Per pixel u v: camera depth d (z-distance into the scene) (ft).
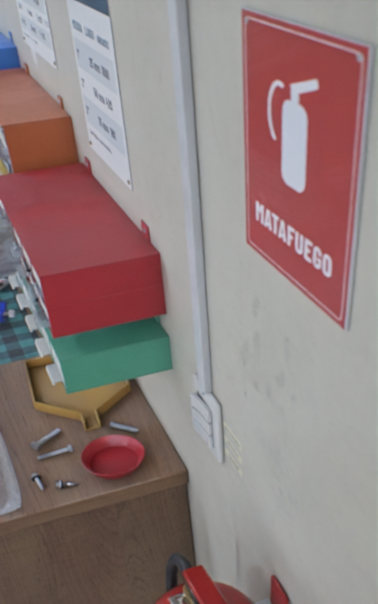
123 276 3.023
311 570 2.407
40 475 3.775
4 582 3.907
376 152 1.333
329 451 1.964
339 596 2.228
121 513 3.894
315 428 2.008
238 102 1.836
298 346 1.948
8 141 3.876
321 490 2.105
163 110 2.415
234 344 2.458
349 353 1.680
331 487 2.026
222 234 2.242
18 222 3.345
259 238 1.948
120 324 3.408
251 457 2.668
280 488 2.457
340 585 2.191
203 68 1.983
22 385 4.504
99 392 4.396
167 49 2.202
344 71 1.329
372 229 1.426
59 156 4.026
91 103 3.348
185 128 2.165
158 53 2.290
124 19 2.513
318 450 2.035
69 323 3.073
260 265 2.028
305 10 1.410
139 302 3.134
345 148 1.408
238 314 2.327
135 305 3.136
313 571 2.391
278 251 1.856
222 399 2.799
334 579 2.225
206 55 1.936
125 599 4.413
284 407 2.188
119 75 2.785
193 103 2.126
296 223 1.710
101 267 2.959
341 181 1.459
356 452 1.804
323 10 1.351
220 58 1.857
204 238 2.418
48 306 2.984
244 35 1.665
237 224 2.099
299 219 1.689
